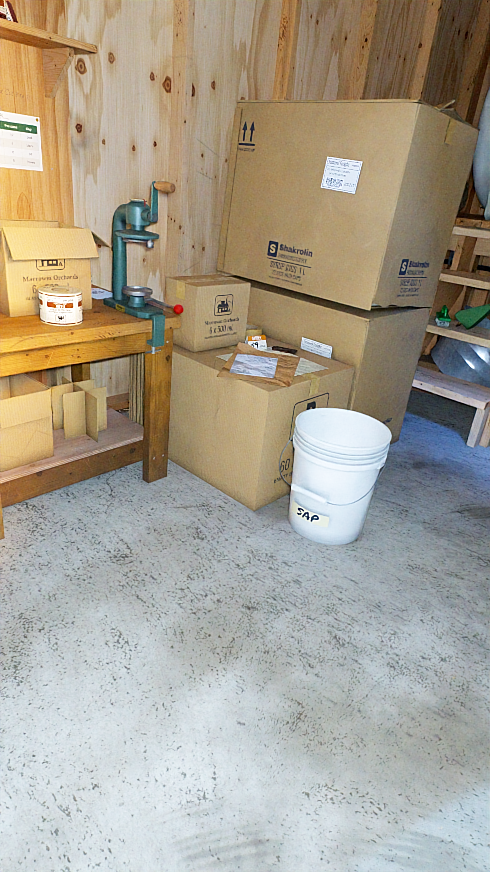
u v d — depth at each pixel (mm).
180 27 2178
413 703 1270
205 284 1973
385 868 965
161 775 1066
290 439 1845
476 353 2910
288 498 2021
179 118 2299
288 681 1289
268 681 1283
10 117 1812
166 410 1947
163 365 1859
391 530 1899
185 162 2363
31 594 1460
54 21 1809
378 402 2283
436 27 3276
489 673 1374
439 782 1111
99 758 1084
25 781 1034
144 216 1626
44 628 1361
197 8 2253
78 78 2018
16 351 1509
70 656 1293
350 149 1912
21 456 1740
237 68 2489
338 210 1987
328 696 1263
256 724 1181
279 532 1822
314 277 2113
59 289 1586
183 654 1329
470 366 2948
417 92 3417
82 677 1245
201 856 952
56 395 1955
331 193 1993
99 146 2161
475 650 1438
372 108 1835
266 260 2255
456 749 1179
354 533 1799
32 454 1767
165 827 986
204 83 2396
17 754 1078
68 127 1954
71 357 1638
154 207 1604
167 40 2209
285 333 2272
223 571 1616
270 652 1361
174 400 2075
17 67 1779
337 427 1900
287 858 962
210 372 1894
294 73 2738
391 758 1145
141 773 1066
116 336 1643
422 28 3315
